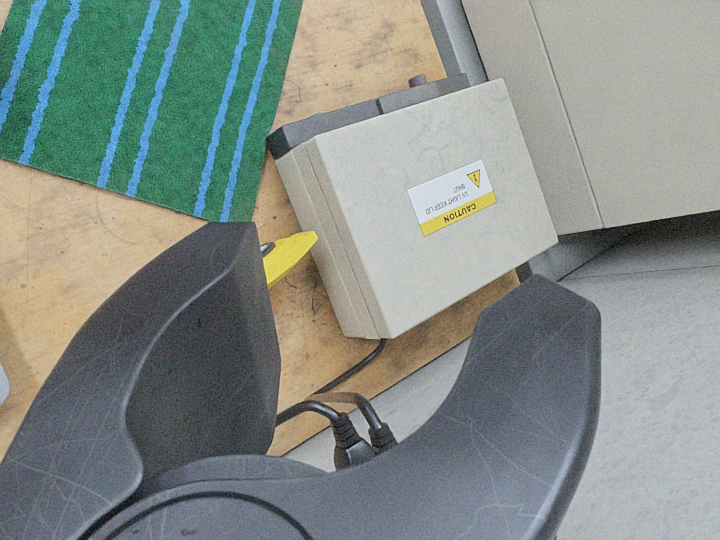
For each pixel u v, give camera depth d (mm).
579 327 120
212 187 569
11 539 82
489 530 82
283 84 623
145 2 550
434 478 88
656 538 303
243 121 592
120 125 529
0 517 85
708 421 382
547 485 87
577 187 721
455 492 86
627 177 664
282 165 591
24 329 480
